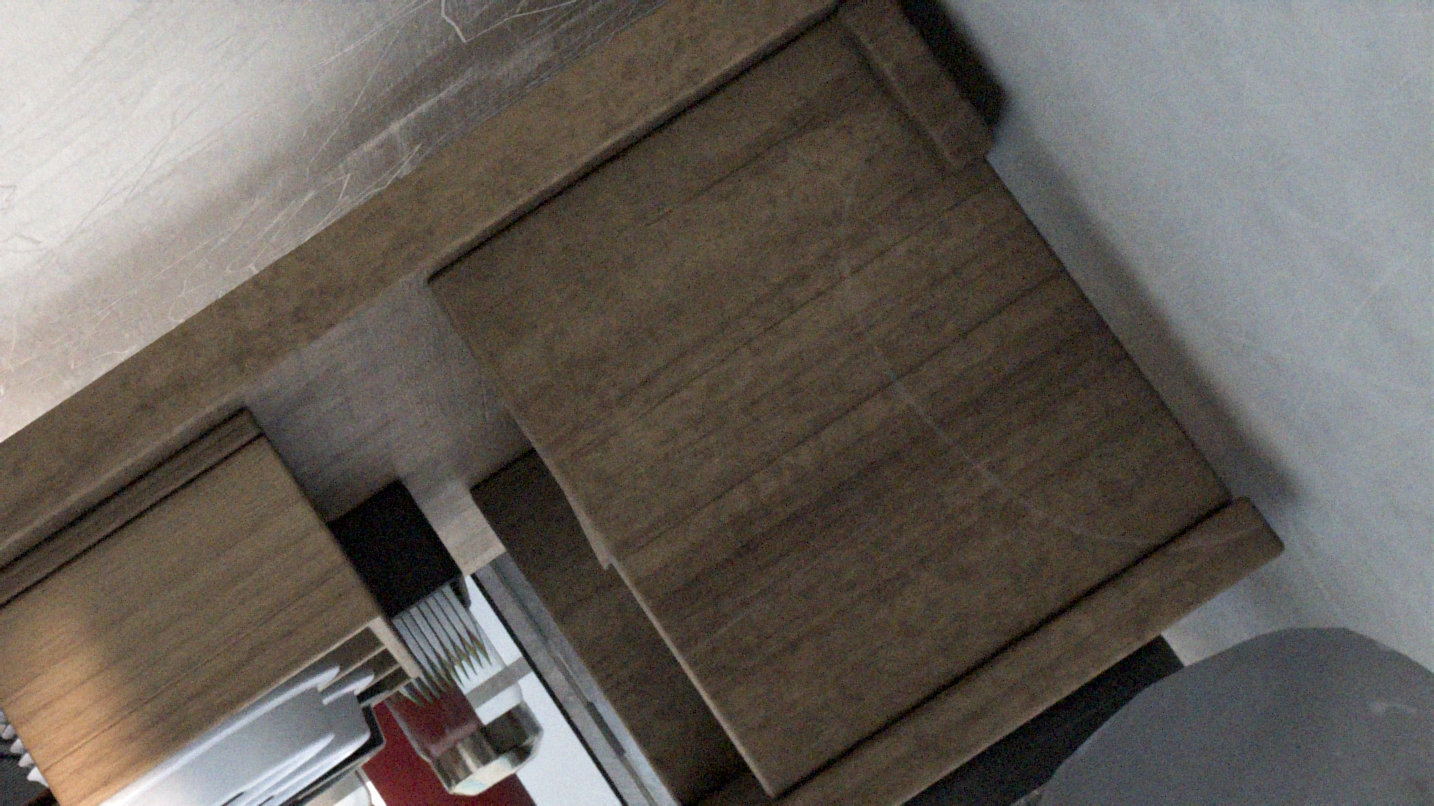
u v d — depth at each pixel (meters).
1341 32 0.639
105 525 0.891
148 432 0.869
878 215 0.877
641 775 5.890
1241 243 0.778
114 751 0.880
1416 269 0.682
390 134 0.390
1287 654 0.089
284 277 0.873
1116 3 0.753
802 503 0.866
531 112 0.876
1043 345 0.868
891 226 0.877
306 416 0.975
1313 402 0.803
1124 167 0.827
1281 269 0.762
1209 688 0.090
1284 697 0.087
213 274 0.402
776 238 0.879
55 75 0.288
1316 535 0.873
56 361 0.393
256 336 0.871
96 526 0.891
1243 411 0.864
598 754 5.860
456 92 0.391
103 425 0.870
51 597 0.889
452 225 0.872
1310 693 0.086
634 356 0.876
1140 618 0.850
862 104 0.883
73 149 0.313
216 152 0.347
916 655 0.857
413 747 1.534
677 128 0.886
